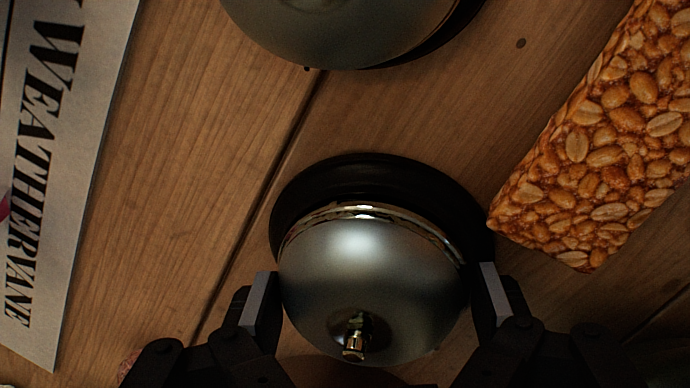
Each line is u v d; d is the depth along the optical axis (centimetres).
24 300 30.2
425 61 17.6
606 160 16.6
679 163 16.0
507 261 21.6
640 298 21.2
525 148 18.6
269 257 24.2
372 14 12.9
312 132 20.1
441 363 25.9
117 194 24.0
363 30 13.2
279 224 21.9
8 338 33.5
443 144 19.2
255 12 13.5
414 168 19.5
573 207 17.8
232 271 25.3
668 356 17.8
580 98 16.0
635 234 19.6
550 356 15.6
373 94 18.7
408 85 18.2
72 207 24.5
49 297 29.3
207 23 18.4
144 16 18.7
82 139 22.0
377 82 18.4
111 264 26.9
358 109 19.1
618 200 17.2
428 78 17.9
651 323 22.0
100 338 31.3
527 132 18.2
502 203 18.6
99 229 25.6
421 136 19.2
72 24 18.9
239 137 20.9
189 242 24.7
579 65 16.5
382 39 13.5
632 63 14.6
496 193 19.9
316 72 18.7
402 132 19.3
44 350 33.1
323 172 20.2
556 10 15.7
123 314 29.2
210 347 16.5
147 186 23.3
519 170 18.2
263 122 20.2
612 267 20.6
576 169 16.9
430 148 19.4
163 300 27.6
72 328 31.4
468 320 23.9
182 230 24.4
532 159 17.6
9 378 38.2
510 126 18.3
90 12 18.5
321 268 18.6
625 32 14.6
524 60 16.9
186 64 19.5
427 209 19.4
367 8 12.8
